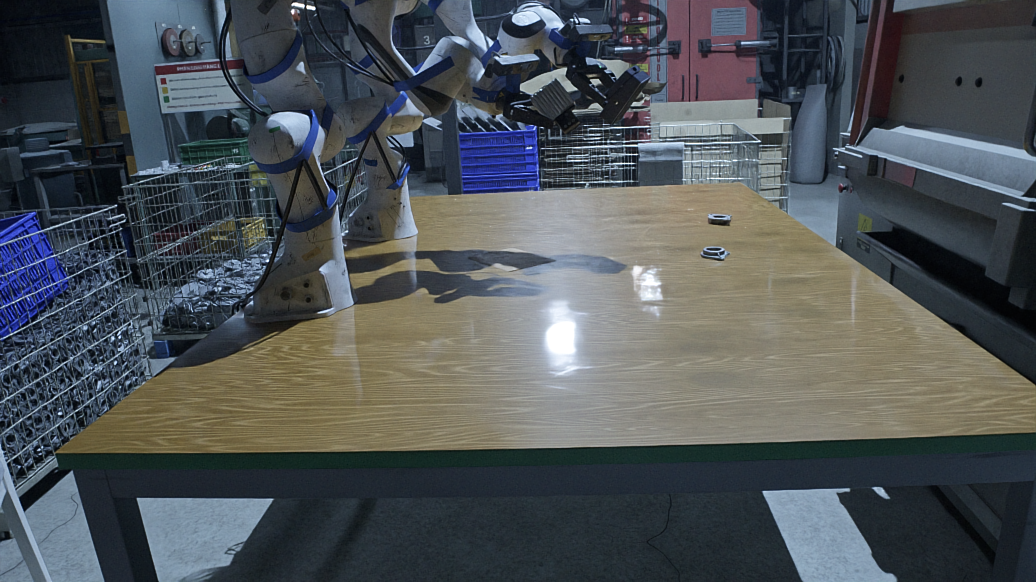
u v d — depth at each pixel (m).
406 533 2.168
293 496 0.925
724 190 2.497
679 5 7.671
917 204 1.712
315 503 2.347
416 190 8.605
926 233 1.772
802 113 7.523
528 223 2.138
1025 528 0.882
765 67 9.660
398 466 0.891
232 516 2.294
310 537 2.170
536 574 1.959
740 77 7.852
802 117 7.500
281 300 1.403
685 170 5.320
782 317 1.259
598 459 0.873
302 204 1.366
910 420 0.881
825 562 1.929
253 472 0.918
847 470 0.870
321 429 0.949
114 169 5.582
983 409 0.894
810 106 7.410
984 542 1.953
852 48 7.631
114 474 0.932
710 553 2.000
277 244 1.302
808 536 2.041
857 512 2.132
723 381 1.023
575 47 1.756
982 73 1.599
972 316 1.960
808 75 8.816
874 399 0.941
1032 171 1.324
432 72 1.544
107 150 4.943
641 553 2.019
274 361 1.190
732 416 0.921
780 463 0.872
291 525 2.234
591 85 1.693
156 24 5.135
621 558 2.004
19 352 2.374
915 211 1.755
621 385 1.030
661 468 0.883
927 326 1.177
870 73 2.074
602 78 1.772
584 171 6.751
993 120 1.549
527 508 2.262
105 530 0.960
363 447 0.897
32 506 2.389
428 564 2.024
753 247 1.731
